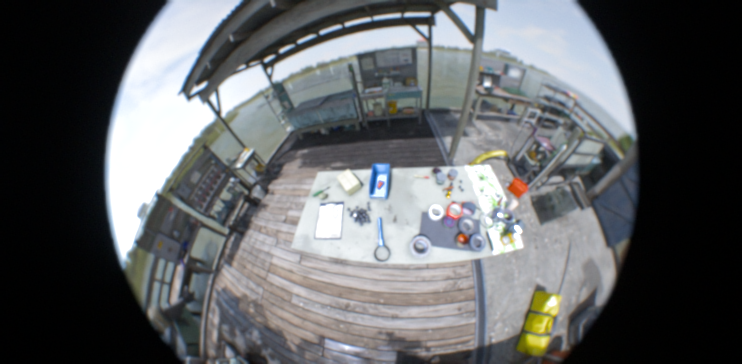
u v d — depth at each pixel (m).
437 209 0.889
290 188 2.488
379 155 2.636
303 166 2.861
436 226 0.823
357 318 1.033
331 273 1.414
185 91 0.837
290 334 0.865
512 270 0.941
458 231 0.761
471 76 1.099
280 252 1.651
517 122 2.686
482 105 2.595
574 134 0.551
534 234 1.069
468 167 1.075
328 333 0.915
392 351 0.729
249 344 0.610
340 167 2.610
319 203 1.115
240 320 0.853
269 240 1.798
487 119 2.928
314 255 1.589
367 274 1.363
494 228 0.698
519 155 1.495
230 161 1.995
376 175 1.203
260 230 1.941
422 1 1.174
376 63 2.554
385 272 1.349
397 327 0.915
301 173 2.719
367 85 3.003
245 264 1.517
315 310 1.109
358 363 0.647
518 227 0.543
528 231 1.135
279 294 1.232
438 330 0.800
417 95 2.562
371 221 0.939
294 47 2.287
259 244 1.760
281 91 3.035
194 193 1.241
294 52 2.391
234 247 1.735
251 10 0.445
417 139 2.768
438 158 2.322
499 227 0.694
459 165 2.132
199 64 0.644
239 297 1.119
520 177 1.601
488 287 0.939
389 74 2.598
